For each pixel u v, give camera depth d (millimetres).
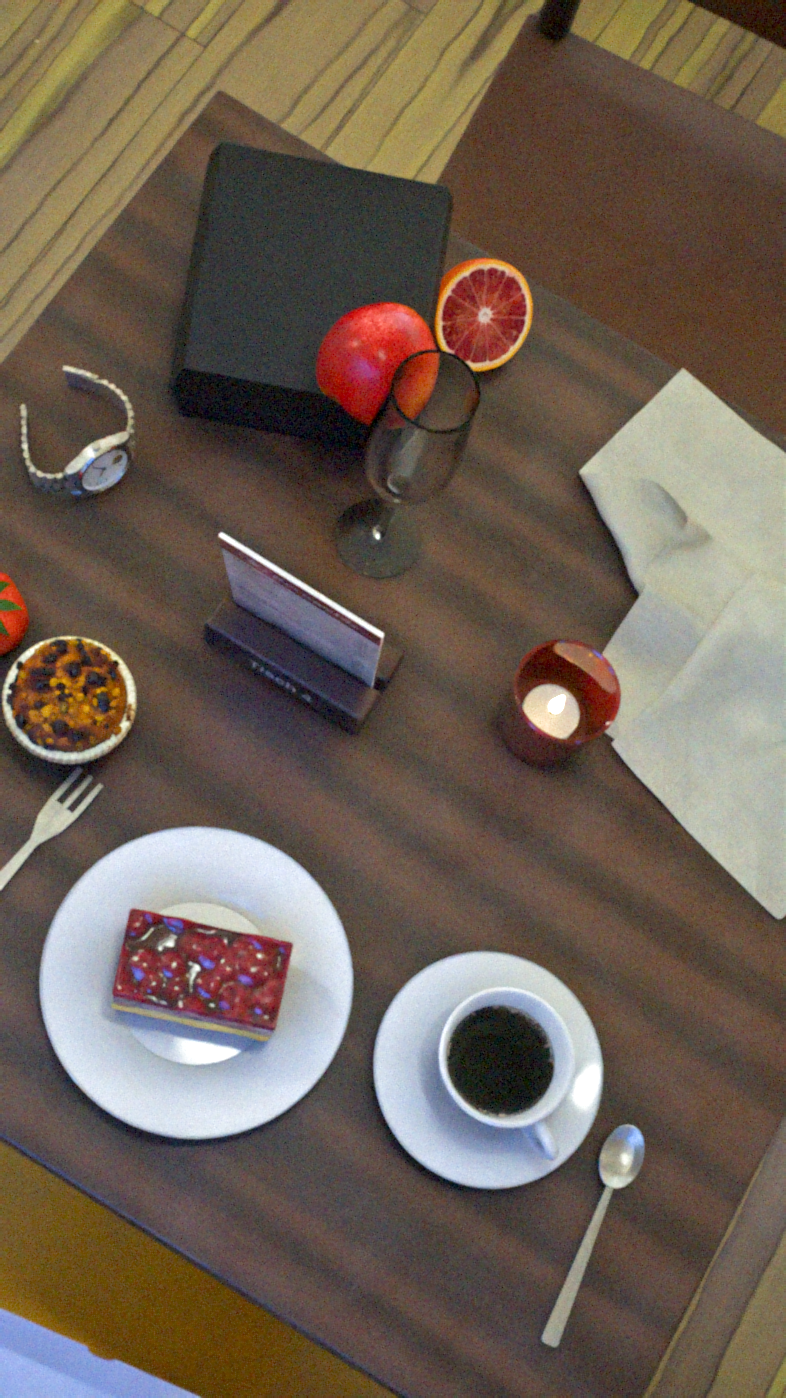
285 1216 1099
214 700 1191
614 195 1700
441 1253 1106
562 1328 1099
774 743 1233
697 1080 1162
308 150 1330
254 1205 1098
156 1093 1095
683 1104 1156
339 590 1228
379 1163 1117
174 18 2234
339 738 1196
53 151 2152
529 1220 1120
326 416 1212
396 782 1193
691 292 1681
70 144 2159
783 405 1658
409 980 1154
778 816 1221
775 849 1216
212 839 1145
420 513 1255
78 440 1233
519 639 1237
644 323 1663
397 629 1226
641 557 1254
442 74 2269
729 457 1301
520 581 1250
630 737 1216
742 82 2335
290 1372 1341
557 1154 1081
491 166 1690
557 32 1736
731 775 1226
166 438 1243
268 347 1179
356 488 1253
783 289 1697
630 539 1254
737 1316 1859
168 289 1278
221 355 1175
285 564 1228
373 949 1157
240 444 1250
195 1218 1091
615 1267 1119
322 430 1237
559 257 1671
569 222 1684
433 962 1160
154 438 1242
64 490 1205
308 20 2263
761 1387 1841
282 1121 1116
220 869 1143
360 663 1117
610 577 1262
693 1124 1153
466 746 1208
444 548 1249
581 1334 1104
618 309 1663
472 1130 1121
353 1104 1125
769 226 1716
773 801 1223
